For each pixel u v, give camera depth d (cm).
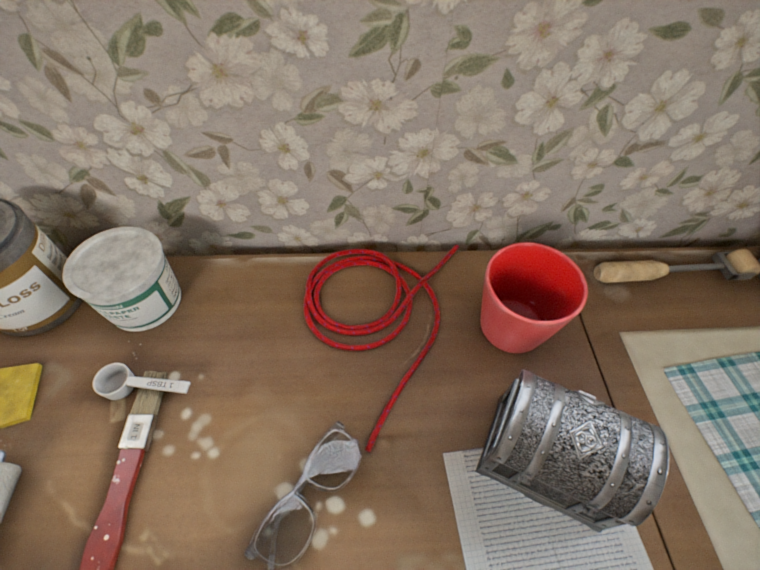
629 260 57.7
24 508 38.5
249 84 41.0
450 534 38.1
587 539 37.9
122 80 40.1
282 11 35.8
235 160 48.4
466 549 37.3
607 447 32.5
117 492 38.5
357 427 43.6
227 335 49.6
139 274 44.8
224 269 55.4
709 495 40.4
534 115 45.1
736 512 39.5
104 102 41.9
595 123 46.2
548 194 54.8
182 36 37.1
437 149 48.3
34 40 36.8
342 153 48.3
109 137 45.2
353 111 43.9
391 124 45.4
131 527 37.9
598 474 32.3
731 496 40.3
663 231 61.7
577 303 42.7
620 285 55.2
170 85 40.7
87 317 50.7
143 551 36.8
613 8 36.6
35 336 49.0
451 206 55.9
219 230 57.9
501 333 45.4
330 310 52.0
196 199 53.0
